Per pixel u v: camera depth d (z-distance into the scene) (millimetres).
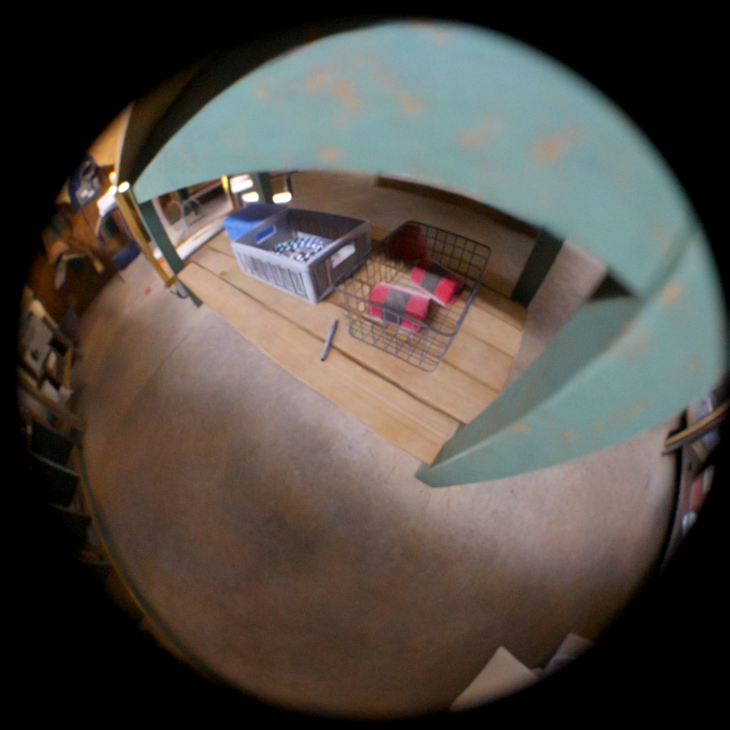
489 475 252
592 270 1201
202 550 442
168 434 637
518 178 53
